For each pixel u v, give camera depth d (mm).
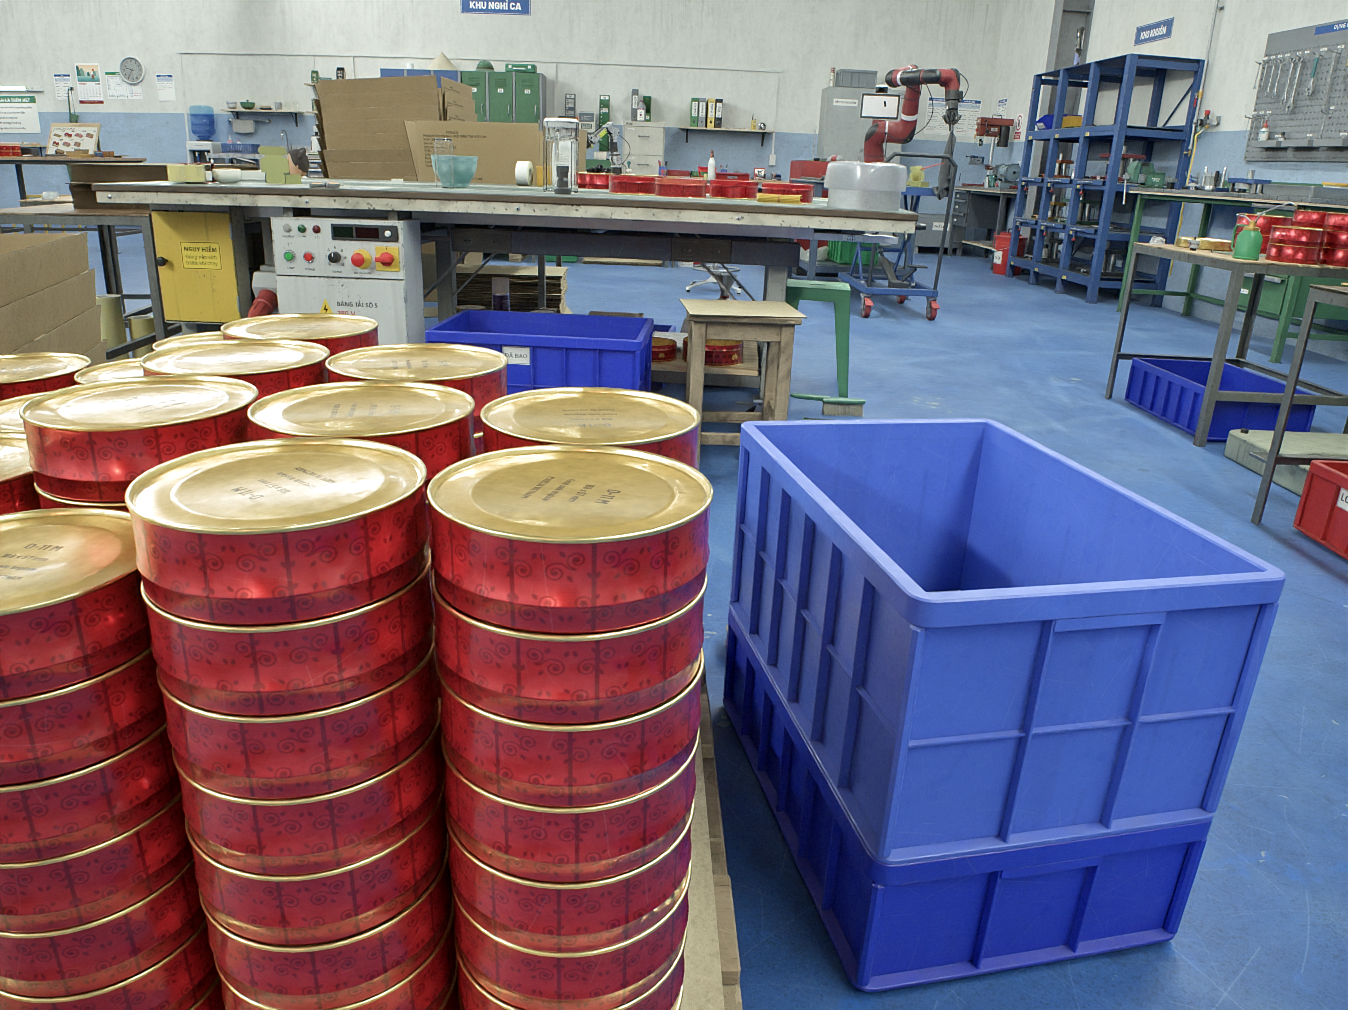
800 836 1158
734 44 10464
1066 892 1011
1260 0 5866
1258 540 2354
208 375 795
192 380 786
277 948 564
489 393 853
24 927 558
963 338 5172
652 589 506
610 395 791
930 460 1442
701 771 1125
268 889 550
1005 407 3633
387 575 525
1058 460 1257
